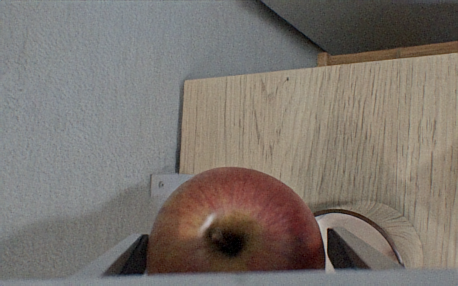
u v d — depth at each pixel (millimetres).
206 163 402
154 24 412
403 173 287
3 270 285
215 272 110
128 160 385
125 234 383
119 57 372
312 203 328
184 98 427
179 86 448
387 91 298
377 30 677
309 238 118
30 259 302
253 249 114
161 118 424
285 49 691
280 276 57
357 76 312
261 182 125
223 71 525
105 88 359
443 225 269
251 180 125
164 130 428
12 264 290
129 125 385
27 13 296
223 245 118
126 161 382
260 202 119
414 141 284
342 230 127
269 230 115
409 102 288
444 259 267
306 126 336
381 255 101
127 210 385
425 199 277
